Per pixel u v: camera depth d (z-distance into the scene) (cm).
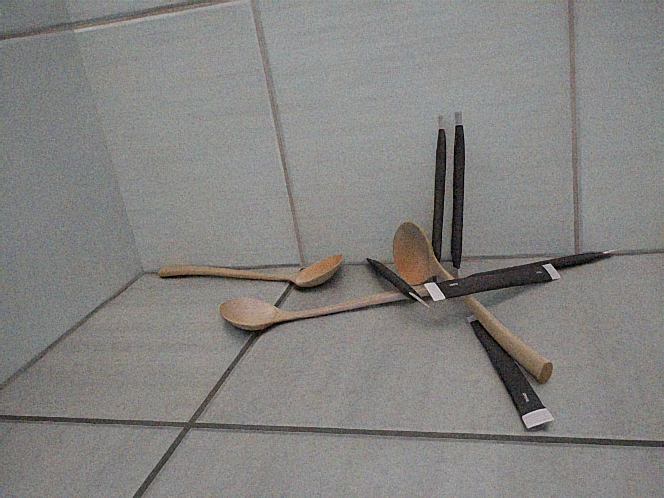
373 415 31.3
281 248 50.0
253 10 43.3
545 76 40.2
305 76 44.1
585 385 30.8
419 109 43.0
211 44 45.0
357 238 47.9
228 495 27.7
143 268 54.2
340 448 29.4
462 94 41.9
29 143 42.7
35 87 43.4
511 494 25.2
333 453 29.1
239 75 45.3
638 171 40.9
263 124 46.3
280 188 48.0
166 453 31.1
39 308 42.8
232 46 44.6
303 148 46.2
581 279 41.0
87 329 45.9
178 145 48.8
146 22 45.6
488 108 41.8
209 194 49.8
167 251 52.9
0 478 31.3
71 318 45.7
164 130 48.6
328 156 46.0
